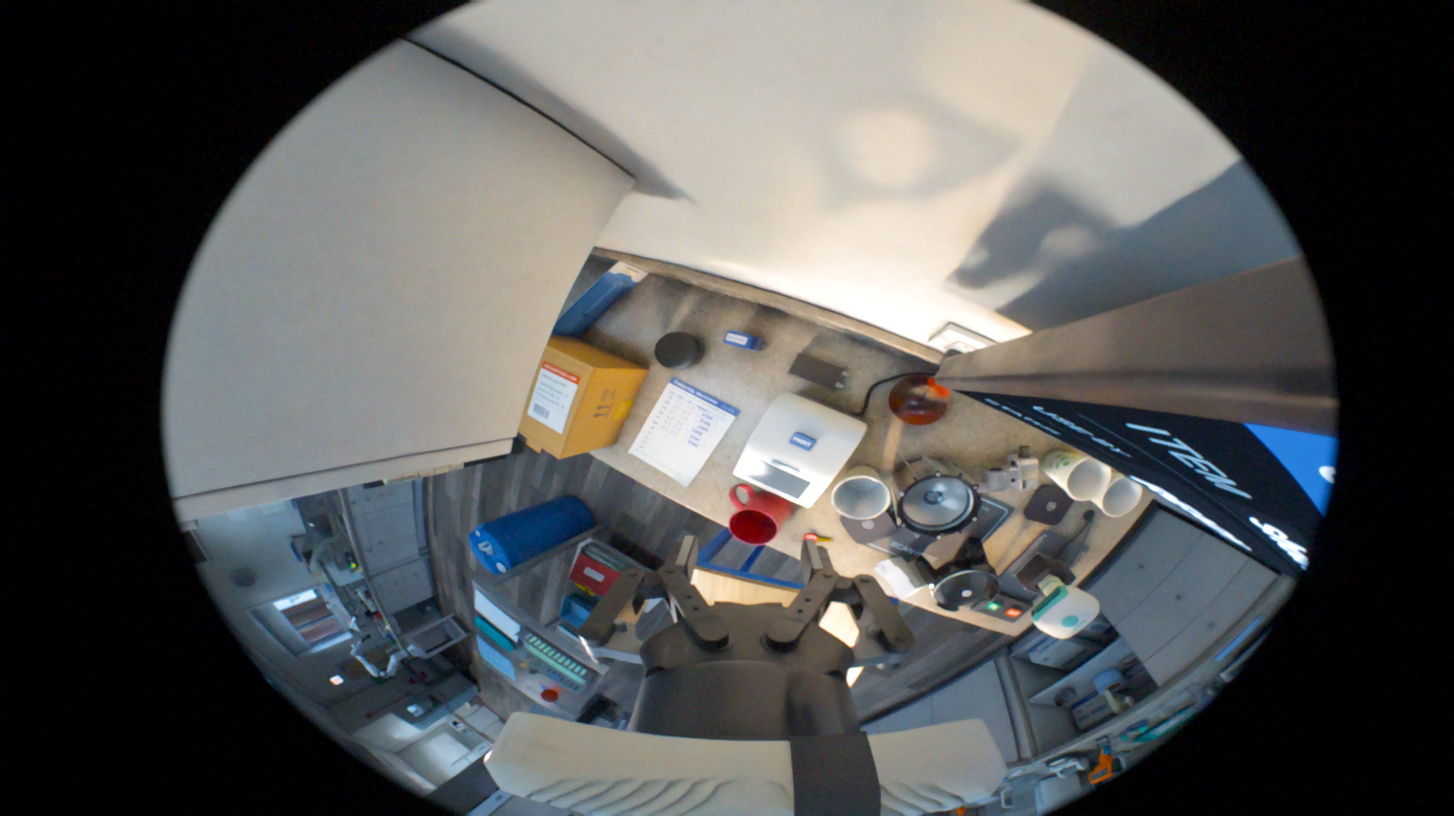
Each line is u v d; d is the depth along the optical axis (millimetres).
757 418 612
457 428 174
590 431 606
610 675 1647
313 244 58
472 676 3939
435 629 3281
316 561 1873
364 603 2281
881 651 113
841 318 465
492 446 209
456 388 161
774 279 396
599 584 1670
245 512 1104
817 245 217
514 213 129
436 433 161
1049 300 138
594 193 159
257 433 63
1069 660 992
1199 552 611
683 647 111
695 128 101
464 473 2368
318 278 67
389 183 68
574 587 1847
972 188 85
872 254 195
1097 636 1023
